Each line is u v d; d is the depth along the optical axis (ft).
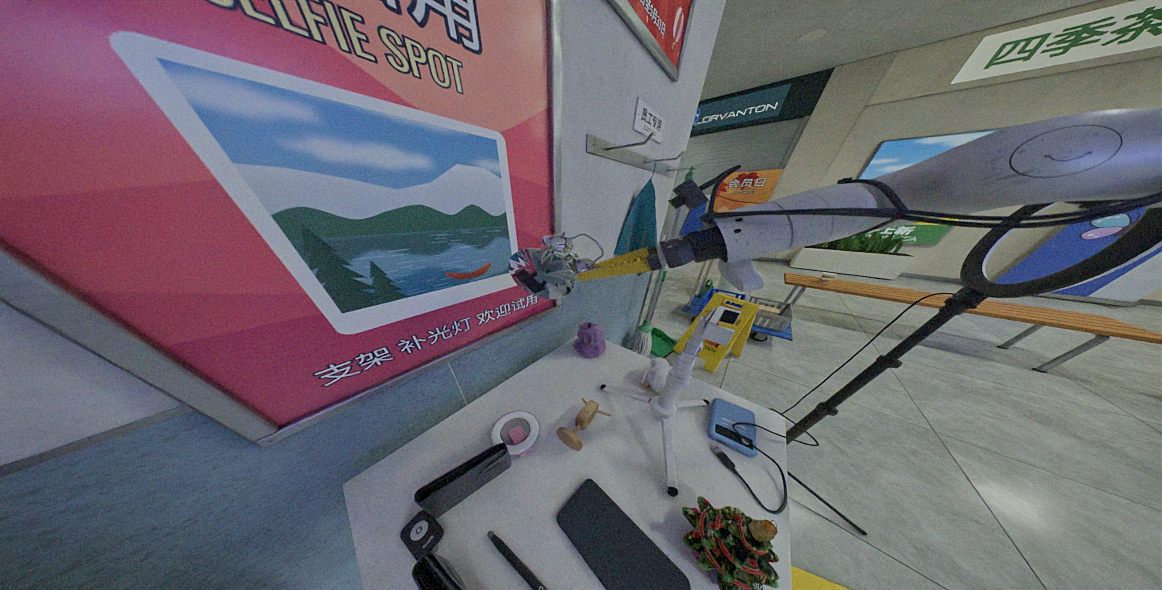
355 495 1.018
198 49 0.521
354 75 0.700
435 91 0.856
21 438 0.556
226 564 0.972
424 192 0.957
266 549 1.067
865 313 7.041
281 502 1.035
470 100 0.949
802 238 0.665
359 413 1.138
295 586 1.253
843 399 1.872
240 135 0.601
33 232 0.473
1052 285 0.979
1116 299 7.675
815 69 9.755
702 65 2.332
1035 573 2.030
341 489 1.227
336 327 0.917
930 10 6.817
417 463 1.146
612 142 1.761
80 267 0.520
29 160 0.447
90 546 0.692
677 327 6.142
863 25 7.393
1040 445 3.133
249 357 0.771
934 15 6.992
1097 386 4.190
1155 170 0.411
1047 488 2.650
